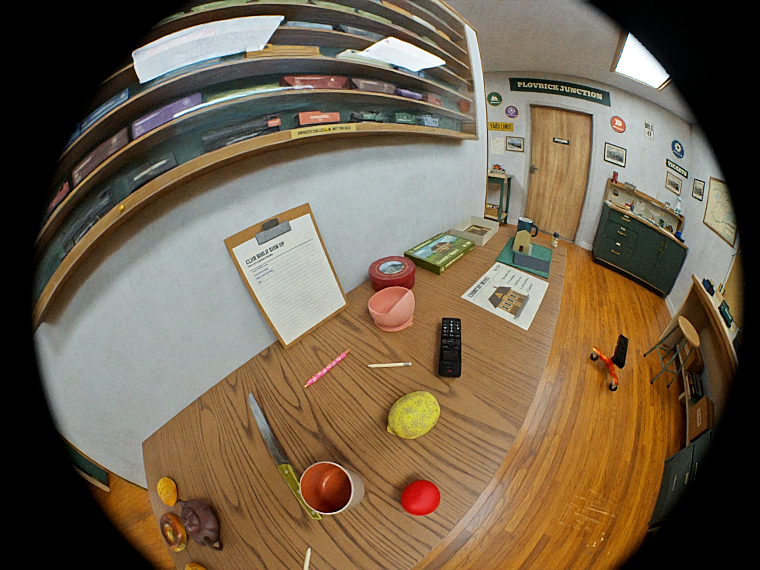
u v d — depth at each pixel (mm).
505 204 2949
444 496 221
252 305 462
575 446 633
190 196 262
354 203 576
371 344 493
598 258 1833
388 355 462
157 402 283
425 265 720
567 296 1542
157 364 284
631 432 489
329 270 551
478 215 1284
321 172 461
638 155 881
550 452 671
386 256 770
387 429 299
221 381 422
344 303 603
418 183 739
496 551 353
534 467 642
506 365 394
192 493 172
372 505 221
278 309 471
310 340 522
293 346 510
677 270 805
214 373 421
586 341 1128
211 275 358
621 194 1397
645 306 1160
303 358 476
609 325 1164
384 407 364
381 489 242
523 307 519
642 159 857
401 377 413
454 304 569
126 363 209
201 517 119
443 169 817
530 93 1546
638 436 435
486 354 426
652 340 855
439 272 685
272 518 185
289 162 391
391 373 424
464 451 276
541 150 2074
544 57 812
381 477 259
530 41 630
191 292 331
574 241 2402
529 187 2563
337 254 606
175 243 272
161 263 258
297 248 477
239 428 325
